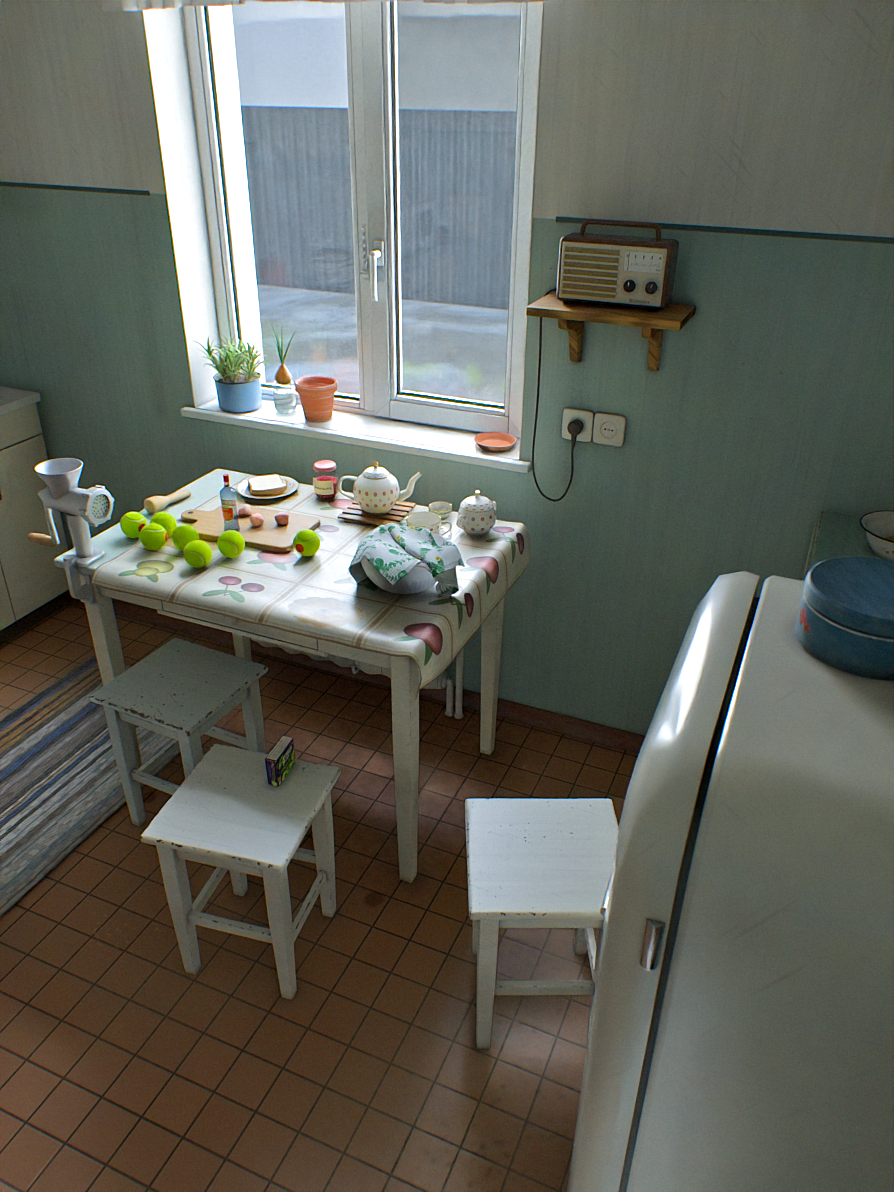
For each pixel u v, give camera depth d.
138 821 2.482
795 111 1.898
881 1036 0.789
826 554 2.005
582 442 2.422
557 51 2.024
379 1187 1.682
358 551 2.073
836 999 0.791
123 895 2.279
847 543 2.055
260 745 2.495
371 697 3.026
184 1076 1.866
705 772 0.881
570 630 2.708
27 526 3.204
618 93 2.014
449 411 2.701
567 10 1.980
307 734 2.850
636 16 1.934
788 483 2.253
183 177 2.629
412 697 2.037
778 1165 0.920
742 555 2.386
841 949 0.765
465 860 2.394
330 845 2.116
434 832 2.482
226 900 2.269
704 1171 0.972
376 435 2.682
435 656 1.951
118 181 2.629
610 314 2.058
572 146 2.101
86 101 2.552
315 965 2.104
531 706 2.898
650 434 2.337
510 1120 1.793
